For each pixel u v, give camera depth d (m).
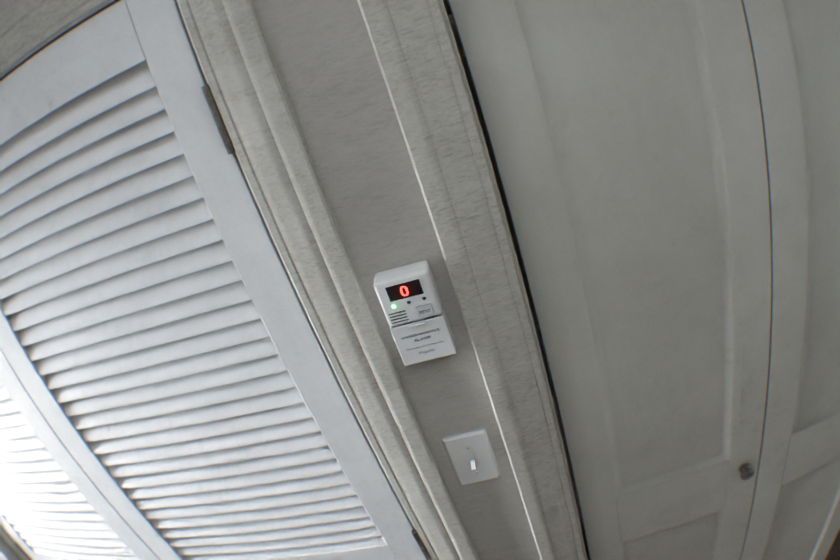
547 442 0.933
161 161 0.732
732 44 0.680
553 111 0.740
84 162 0.732
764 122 0.728
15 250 0.790
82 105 0.702
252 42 0.646
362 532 1.070
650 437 1.000
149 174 0.750
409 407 0.891
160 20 0.643
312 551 1.100
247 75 0.667
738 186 0.773
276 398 0.916
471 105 0.700
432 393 0.898
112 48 0.656
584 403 0.948
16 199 0.753
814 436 1.017
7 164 0.724
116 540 1.138
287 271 0.803
